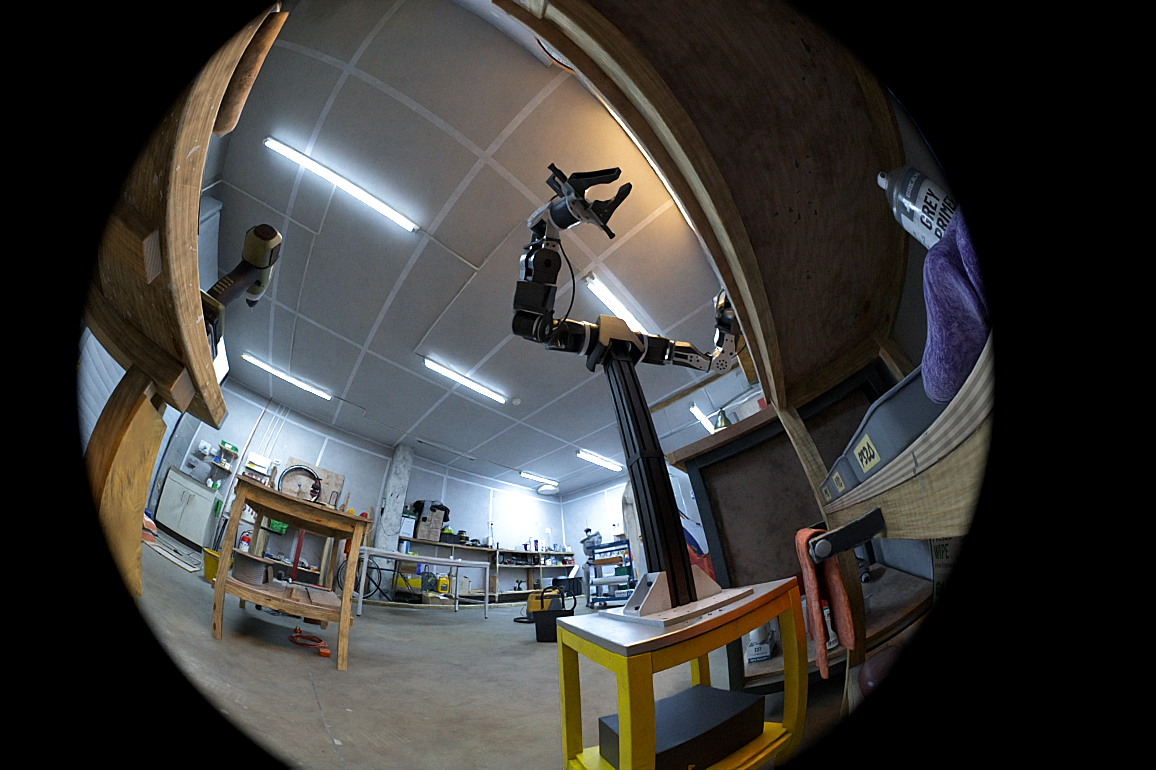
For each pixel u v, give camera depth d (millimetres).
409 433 4353
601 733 258
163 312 110
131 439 82
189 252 103
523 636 1860
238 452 2721
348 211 1668
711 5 70
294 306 2264
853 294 319
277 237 287
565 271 2238
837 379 457
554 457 5237
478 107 1246
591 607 3254
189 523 1510
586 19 97
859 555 888
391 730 352
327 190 1502
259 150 1066
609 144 1450
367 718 377
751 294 296
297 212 1567
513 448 4854
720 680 555
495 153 1495
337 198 1569
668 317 2639
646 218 1861
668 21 102
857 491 164
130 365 99
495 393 3490
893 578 301
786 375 508
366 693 543
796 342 424
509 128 1369
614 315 2618
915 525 55
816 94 107
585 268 2217
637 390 670
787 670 190
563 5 88
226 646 336
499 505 5827
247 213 1419
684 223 1870
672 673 762
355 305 2360
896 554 388
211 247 1259
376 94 1060
